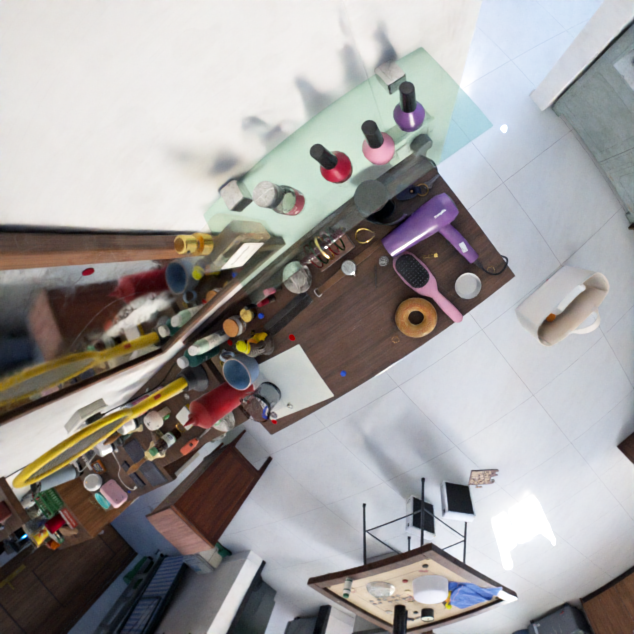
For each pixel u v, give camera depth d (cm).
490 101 150.3
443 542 136.8
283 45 15.7
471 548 136.4
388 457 140.8
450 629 128.7
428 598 66.6
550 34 153.0
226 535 134.0
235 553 132.8
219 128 18.0
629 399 142.7
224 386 56.1
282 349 65.4
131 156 13.0
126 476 63.1
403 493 139.4
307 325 65.8
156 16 8.0
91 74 7.4
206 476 93.2
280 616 127.4
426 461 140.8
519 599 131.7
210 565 116.3
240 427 140.6
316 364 65.3
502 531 137.4
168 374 64.4
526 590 132.6
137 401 52.2
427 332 62.8
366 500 138.8
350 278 66.4
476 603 74.3
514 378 143.6
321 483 139.2
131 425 55.1
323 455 140.4
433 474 140.3
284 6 12.9
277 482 138.7
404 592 75.0
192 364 54.0
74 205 11.2
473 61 151.4
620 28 71.8
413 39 24.5
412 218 61.3
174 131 14.7
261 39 14.0
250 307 59.1
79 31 5.6
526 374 143.7
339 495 138.8
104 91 8.5
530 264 146.5
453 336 144.6
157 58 9.8
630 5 62.0
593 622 102.4
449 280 66.5
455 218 67.1
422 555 74.8
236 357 59.0
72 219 11.6
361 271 66.4
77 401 31.0
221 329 65.4
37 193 8.3
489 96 150.4
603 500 138.4
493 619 129.7
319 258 64.5
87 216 12.7
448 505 118.7
